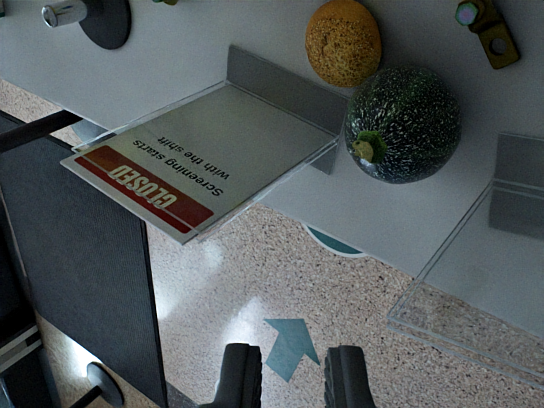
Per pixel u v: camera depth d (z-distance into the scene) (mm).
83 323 3162
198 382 2632
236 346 173
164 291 2435
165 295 2446
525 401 1497
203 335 2401
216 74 611
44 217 2834
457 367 1591
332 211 598
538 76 411
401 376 1751
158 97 689
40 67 825
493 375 1524
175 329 2532
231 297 2136
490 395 1563
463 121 462
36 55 816
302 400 2158
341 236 606
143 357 2869
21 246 3209
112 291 2739
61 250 2890
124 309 2748
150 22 637
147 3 626
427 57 456
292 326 1981
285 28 528
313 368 2019
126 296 2669
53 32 764
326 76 486
